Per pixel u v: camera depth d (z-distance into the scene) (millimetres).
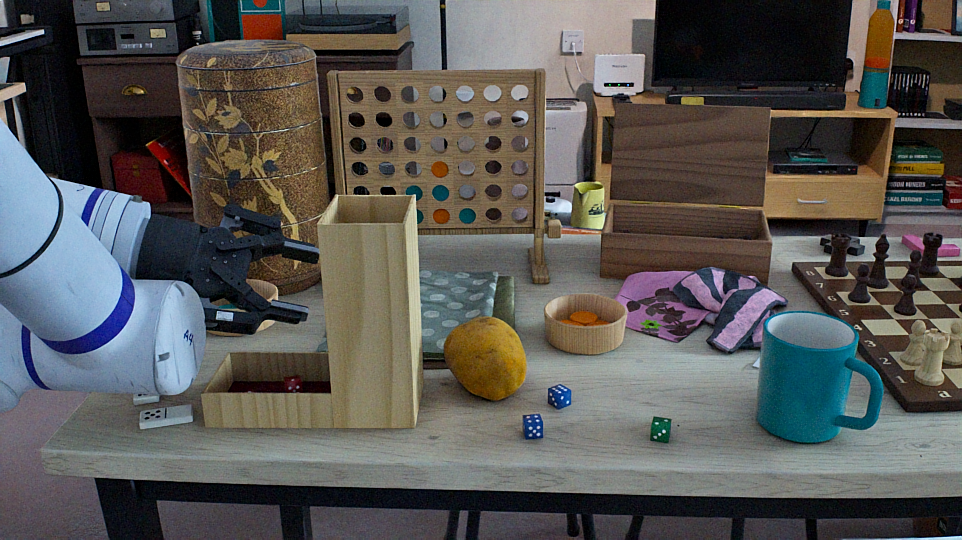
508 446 794
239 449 794
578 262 1211
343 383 808
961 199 3542
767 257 1104
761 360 803
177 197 3776
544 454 781
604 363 938
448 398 873
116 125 3701
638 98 3510
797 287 1122
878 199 3363
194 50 1039
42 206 592
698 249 1118
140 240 855
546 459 774
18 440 2172
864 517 810
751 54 3370
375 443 801
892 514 808
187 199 3748
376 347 793
